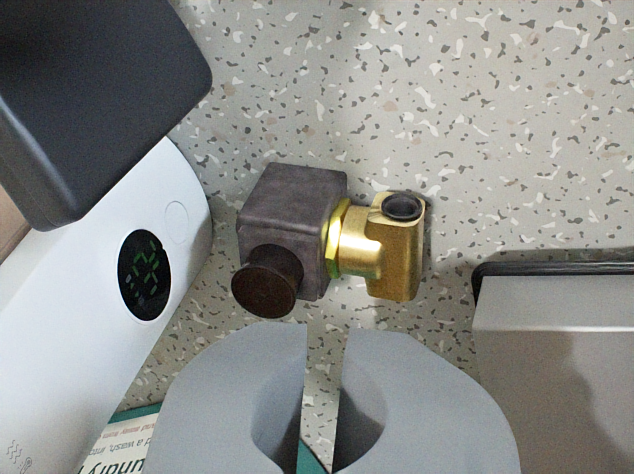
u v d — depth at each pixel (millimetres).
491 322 311
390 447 164
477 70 324
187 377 182
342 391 207
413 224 334
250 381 183
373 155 358
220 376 184
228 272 416
